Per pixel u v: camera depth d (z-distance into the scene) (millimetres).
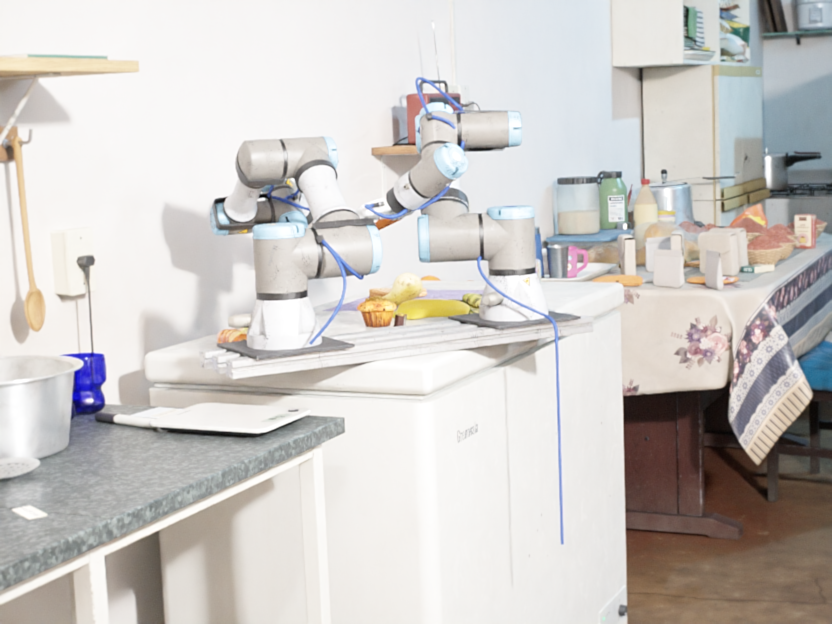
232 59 3213
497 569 2820
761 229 5394
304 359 2482
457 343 2621
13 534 1796
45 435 2199
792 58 8309
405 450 2537
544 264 4803
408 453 2535
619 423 3536
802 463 5443
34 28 2609
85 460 2183
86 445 2286
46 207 2650
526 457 2954
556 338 2637
